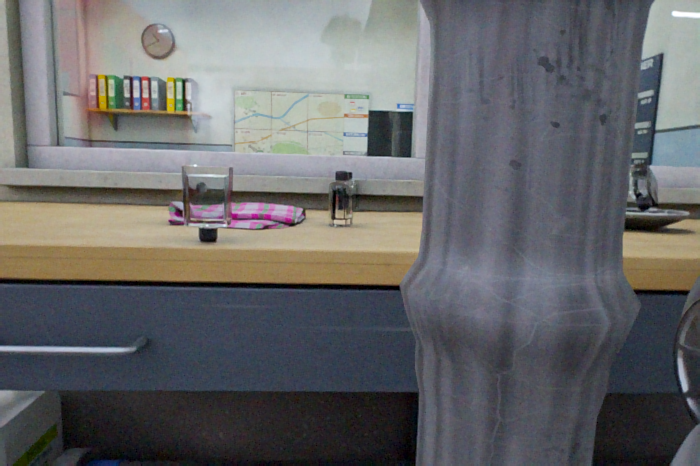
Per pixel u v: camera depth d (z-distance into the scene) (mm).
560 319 75
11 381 516
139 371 522
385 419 1181
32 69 1073
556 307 75
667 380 557
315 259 513
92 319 512
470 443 87
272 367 529
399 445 1192
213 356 524
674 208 1150
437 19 87
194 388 528
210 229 535
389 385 539
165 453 1162
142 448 1158
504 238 78
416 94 1152
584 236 77
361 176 1141
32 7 1056
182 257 505
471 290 80
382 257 516
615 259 82
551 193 76
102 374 520
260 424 1165
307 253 511
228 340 523
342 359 532
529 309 76
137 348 491
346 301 524
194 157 1115
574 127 75
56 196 1070
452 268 84
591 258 78
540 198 76
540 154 75
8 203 969
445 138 85
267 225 689
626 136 79
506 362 79
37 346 478
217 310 517
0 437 871
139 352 519
